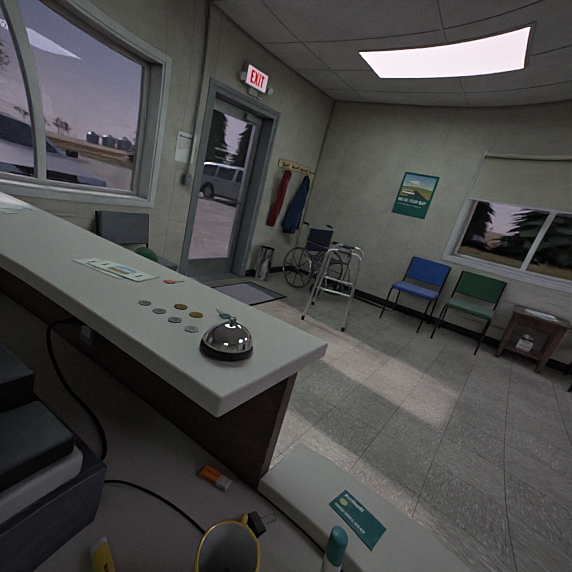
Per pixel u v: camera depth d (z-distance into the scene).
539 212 21.467
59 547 0.549
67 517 0.534
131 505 0.604
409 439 2.108
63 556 0.545
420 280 4.378
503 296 4.051
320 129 4.901
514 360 3.854
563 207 3.665
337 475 0.717
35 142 2.549
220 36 3.184
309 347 0.655
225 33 3.214
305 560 0.584
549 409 2.931
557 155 3.640
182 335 0.595
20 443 0.485
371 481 1.727
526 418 2.690
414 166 4.425
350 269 5.058
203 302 0.760
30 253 0.826
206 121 3.365
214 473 0.679
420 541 0.634
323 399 2.317
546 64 3.045
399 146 4.498
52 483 0.500
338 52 3.310
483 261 4.260
